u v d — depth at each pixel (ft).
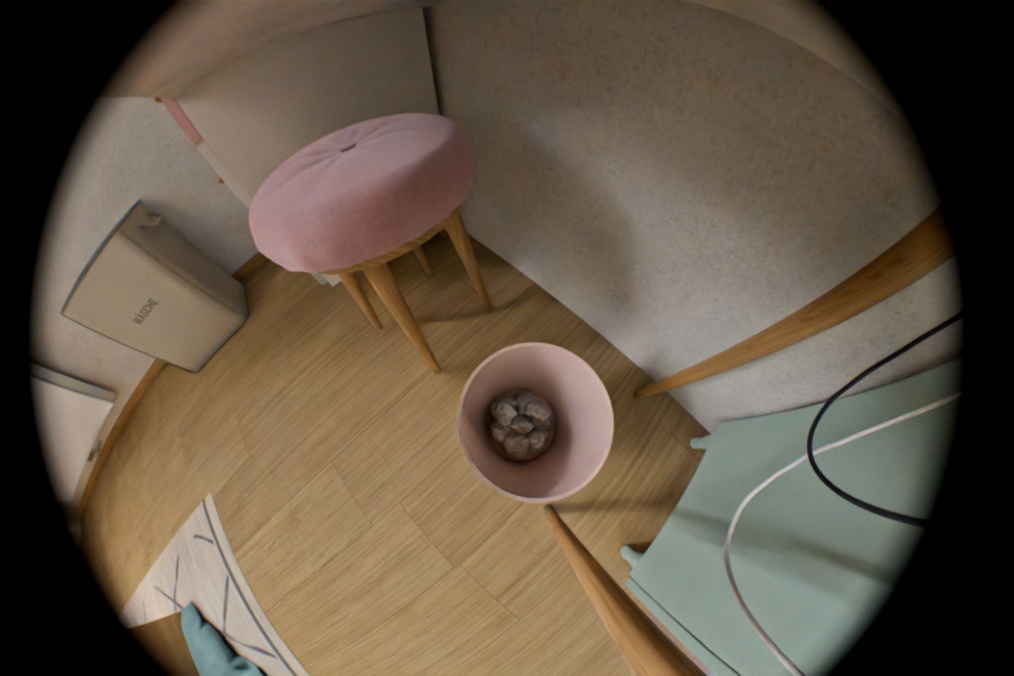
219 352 1.931
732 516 0.733
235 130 0.600
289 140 0.844
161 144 0.754
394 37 0.760
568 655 0.915
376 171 0.559
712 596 0.504
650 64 0.499
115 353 1.110
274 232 0.524
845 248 0.360
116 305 0.746
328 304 2.156
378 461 1.541
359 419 1.672
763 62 0.245
